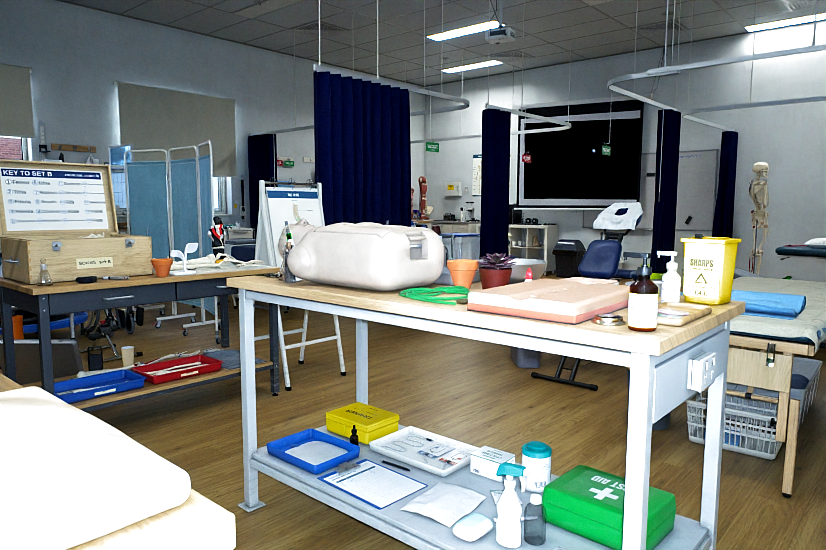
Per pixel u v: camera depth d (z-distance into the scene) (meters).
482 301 1.538
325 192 4.926
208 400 3.651
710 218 8.946
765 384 2.495
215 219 3.907
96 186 3.442
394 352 4.878
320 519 2.267
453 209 12.090
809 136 8.068
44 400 0.720
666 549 1.685
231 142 9.030
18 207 3.142
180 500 0.530
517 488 2.048
